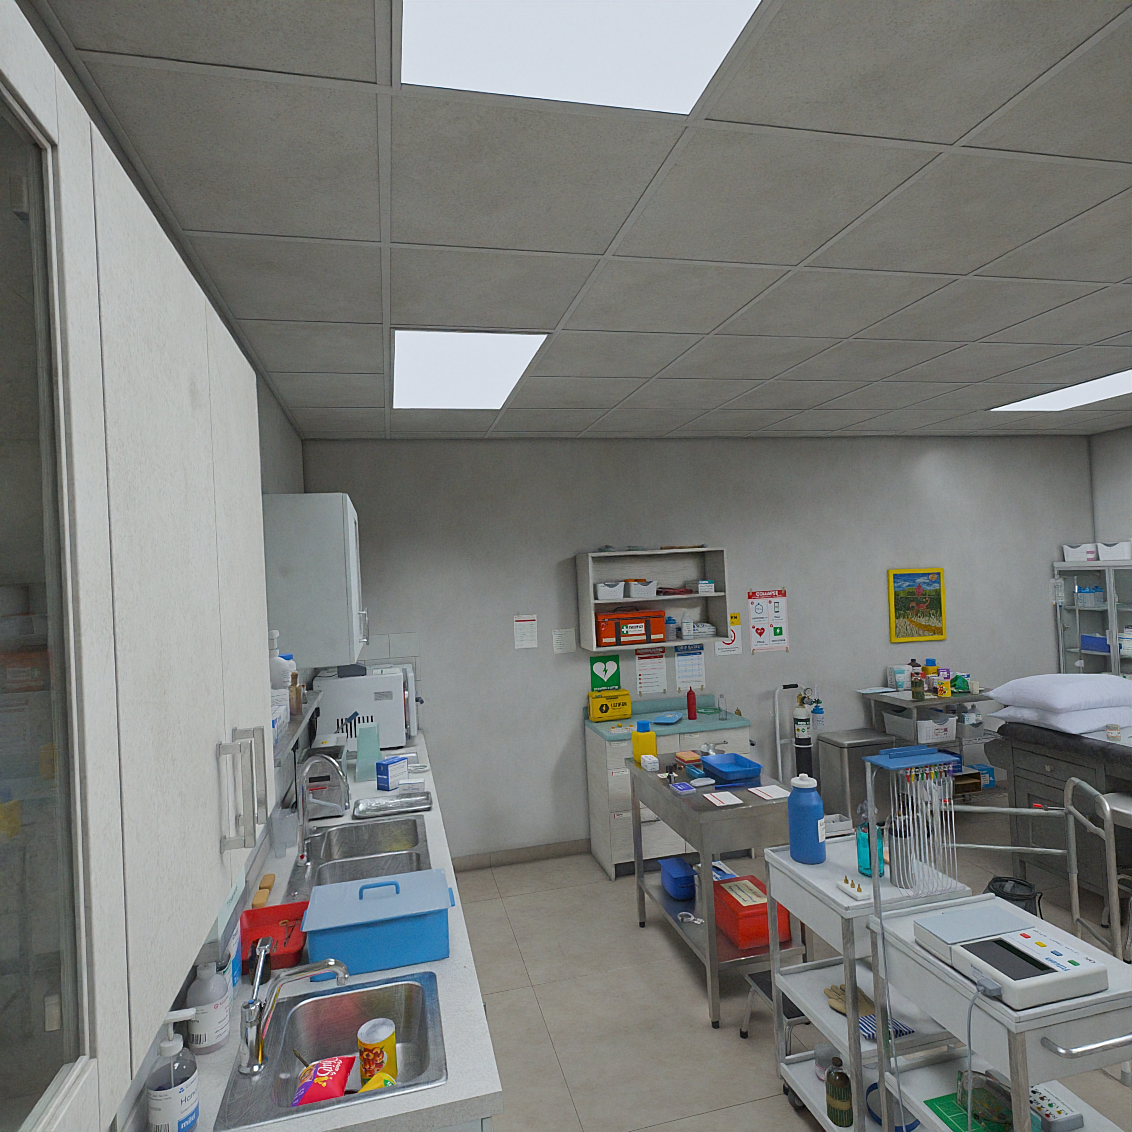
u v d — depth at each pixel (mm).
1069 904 3647
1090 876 3527
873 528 5174
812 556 5051
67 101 440
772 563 4976
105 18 1091
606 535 4696
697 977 3158
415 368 2931
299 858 2284
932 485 5301
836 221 1860
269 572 2744
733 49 1205
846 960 1988
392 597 4364
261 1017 1374
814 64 1268
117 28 1111
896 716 4821
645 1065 2620
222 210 1653
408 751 3835
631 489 4745
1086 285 2415
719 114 1394
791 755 4975
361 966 1678
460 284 2133
